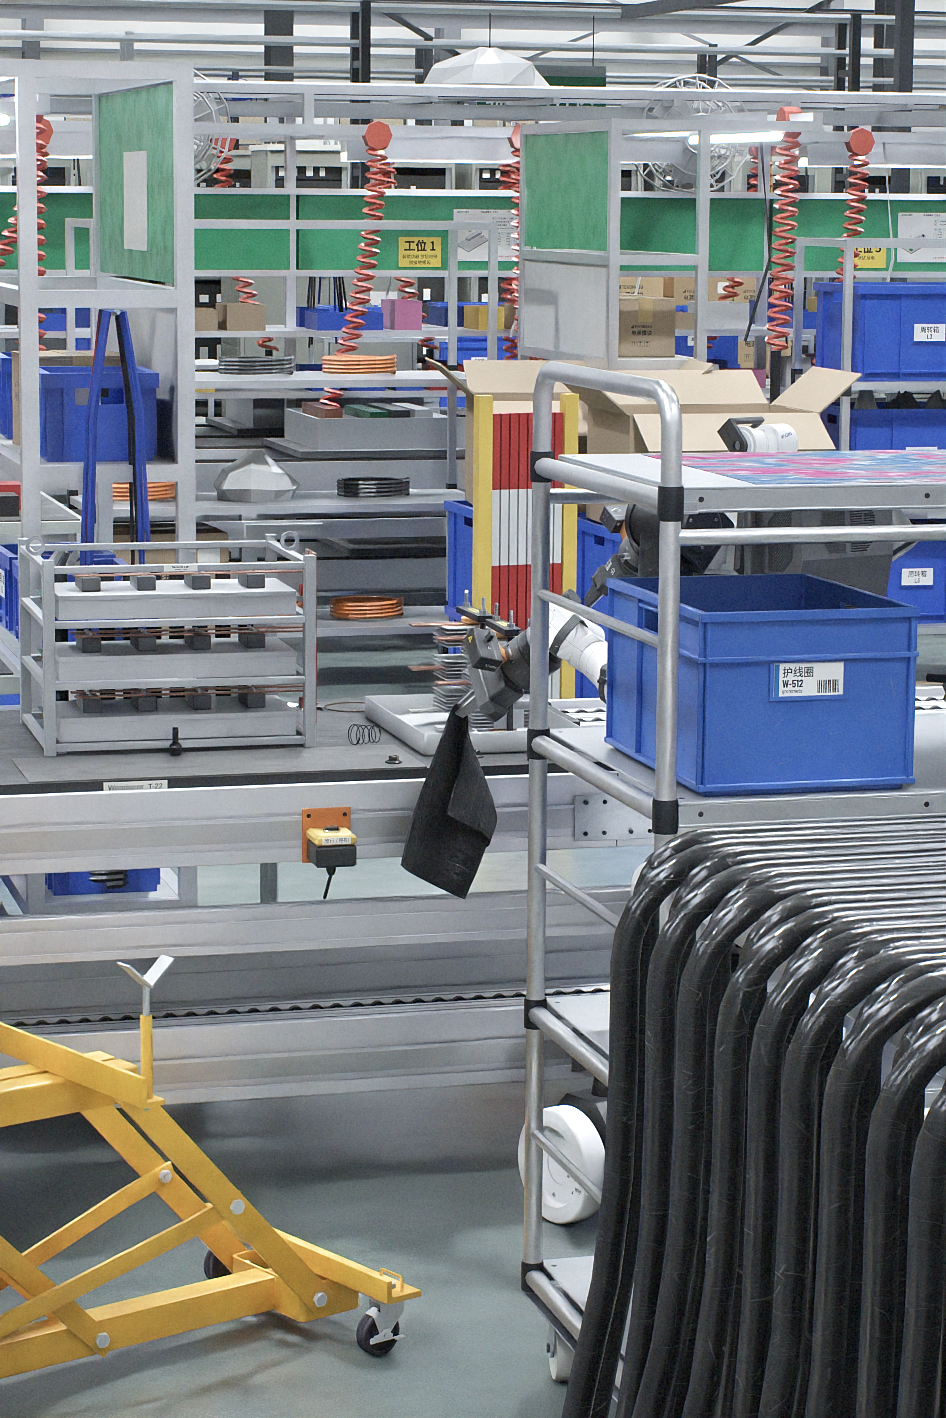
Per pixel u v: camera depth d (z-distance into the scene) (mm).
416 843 5639
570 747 4730
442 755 5648
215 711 5905
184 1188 5063
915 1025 1448
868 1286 1429
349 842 5587
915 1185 1372
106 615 5808
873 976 1517
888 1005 1466
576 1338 4580
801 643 4194
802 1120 1518
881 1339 1430
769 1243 1572
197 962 6277
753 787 4198
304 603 5869
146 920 5598
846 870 1706
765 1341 1580
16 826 5521
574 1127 5527
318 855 5576
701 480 4226
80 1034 5599
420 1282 5287
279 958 6319
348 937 5704
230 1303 4993
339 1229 5554
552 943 6464
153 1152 5017
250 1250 5157
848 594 4432
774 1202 1570
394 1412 4721
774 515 5258
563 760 4546
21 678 6130
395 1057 5754
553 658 5550
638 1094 1816
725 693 4176
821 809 4208
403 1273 5330
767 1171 1565
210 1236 5107
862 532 4167
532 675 4685
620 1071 1775
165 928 5609
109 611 5808
